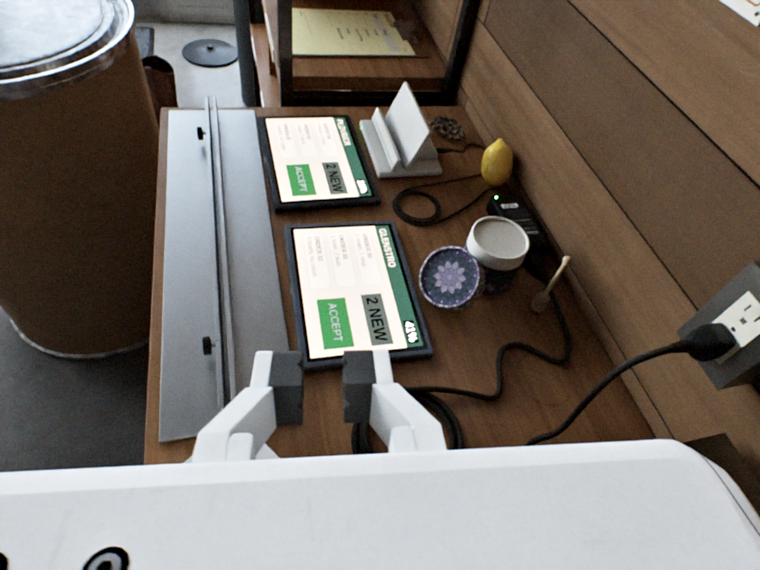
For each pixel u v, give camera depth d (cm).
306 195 78.8
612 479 11.5
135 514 9.9
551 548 10.1
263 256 70.4
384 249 74.1
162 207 74.2
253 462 11.2
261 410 13.9
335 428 56.8
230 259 69.2
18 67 90.4
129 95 109.4
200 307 63.5
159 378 57.4
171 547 9.5
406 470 11.3
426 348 64.2
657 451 12.3
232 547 9.6
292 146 86.1
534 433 60.3
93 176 109.5
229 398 56.5
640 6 58.0
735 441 51.9
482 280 66.7
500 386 62.8
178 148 82.2
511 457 11.8
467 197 86.6
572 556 10.0
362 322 65.2
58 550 9.3
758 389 49.1
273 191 78.4
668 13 54.4
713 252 52.1
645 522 10.7
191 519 10.0
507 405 62.1
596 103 66.7
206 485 10.6
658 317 60.2
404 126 87.5
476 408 61.2
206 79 256.0
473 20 96.6
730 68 48.3
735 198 49.2
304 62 103.0
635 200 61.8
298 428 56.2
